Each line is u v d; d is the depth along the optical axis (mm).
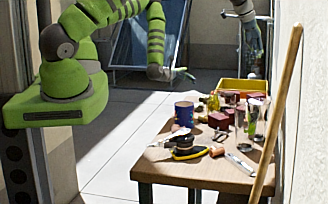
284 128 1141
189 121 1456
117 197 2471
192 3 6024
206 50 6200
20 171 1282
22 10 1256
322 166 413
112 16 1540
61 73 1038
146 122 3863
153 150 1287
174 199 2431
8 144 1247
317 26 512
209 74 5903
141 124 3811
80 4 1005
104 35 6653
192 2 6019
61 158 2284
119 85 5379
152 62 1582
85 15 999
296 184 672
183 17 5398
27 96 1151
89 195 2500
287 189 856
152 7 1646
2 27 1140
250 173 1084
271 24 3663
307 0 641
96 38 6594
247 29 1347
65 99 1085
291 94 944
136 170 1147
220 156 1225
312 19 569
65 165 2337
